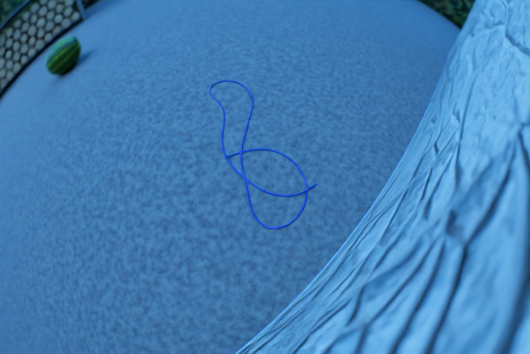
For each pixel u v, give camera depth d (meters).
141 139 0.610
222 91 0.702
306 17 1.029
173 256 0.463
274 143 0.608
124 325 0.371
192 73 0.753
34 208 0.481
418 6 1.774
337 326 0.171
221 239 0.487
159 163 0.573
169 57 0.816
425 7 1.880
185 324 0.393
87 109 0.687
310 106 0.678
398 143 0.627
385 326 0.110
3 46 0.617
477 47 0.288
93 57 0.900
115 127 0.635
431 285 0.100
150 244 0.472
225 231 0.496
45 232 0.449
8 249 0.383
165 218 0.504
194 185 0.546
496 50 0.155
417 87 0.786
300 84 0.727
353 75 0.774
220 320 0.403
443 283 0.090
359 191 0.548
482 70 0.208
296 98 0.693
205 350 0.367
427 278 0.111
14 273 0.349
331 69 0.782
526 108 0.067
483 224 0.085
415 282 0.121
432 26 1.381
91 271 0.422
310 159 0.588
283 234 0.496
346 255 0.378
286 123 0.642
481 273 0.063
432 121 0.467
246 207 0.524
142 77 0.756
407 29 1.154
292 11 1.066
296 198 0.537
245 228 0.500
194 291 0.430
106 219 0.492
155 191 0.535
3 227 0.417
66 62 0.785
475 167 0.133
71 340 0.311
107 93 0.723
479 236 0.083
